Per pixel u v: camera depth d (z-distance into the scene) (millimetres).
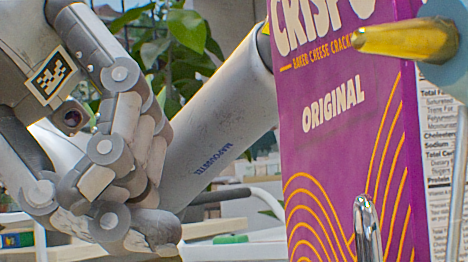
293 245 510
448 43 212
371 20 396
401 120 377
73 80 459
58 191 381
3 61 412
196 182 903
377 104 398
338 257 440
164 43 3488
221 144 857
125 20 3844
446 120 380
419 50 208
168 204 928
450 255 237
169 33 3701
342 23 424
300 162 492
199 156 873
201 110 851
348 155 428
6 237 2256
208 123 848
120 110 390
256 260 1855
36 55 424
